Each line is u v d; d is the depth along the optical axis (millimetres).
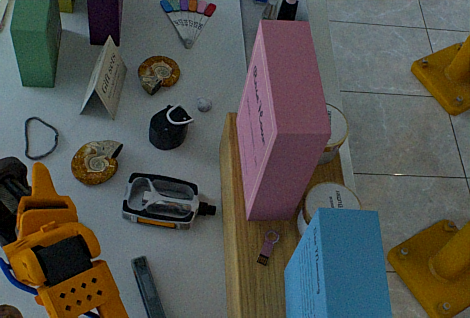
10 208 729
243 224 765
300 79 650
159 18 1043
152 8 1053
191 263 824
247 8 1083
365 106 1997
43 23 844
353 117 1966
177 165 899
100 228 830
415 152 1931
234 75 1004
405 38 2189
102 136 905
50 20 879
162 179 857
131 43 1006
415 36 2202
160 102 953
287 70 653
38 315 758
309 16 1101
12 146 874
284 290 728
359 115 1974
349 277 573
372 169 1872
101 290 473
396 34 2192
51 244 498
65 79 948
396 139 1946
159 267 814
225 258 820
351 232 598
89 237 477
